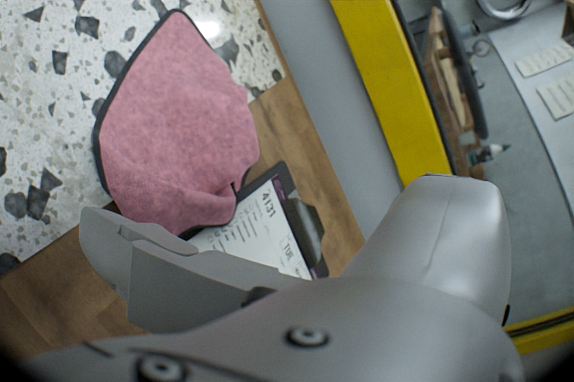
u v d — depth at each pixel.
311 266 0.375
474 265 0.058
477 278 0.055
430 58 1.500
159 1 0.339
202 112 0.310
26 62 0.203
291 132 0.462
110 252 0.095
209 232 0.283
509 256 0.065
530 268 0.836
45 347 0.126
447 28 1.633
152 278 0.079
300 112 0.500
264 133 0.413
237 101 0.326
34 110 0.198
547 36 2.798
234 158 0.306
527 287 0.769
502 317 0.052
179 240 0.098
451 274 0.057
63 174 0.199
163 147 0.281
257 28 0.478
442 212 0.078
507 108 2.017
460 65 1.518
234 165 0.302
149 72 0.297
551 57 2.319
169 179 0.267
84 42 0.251
